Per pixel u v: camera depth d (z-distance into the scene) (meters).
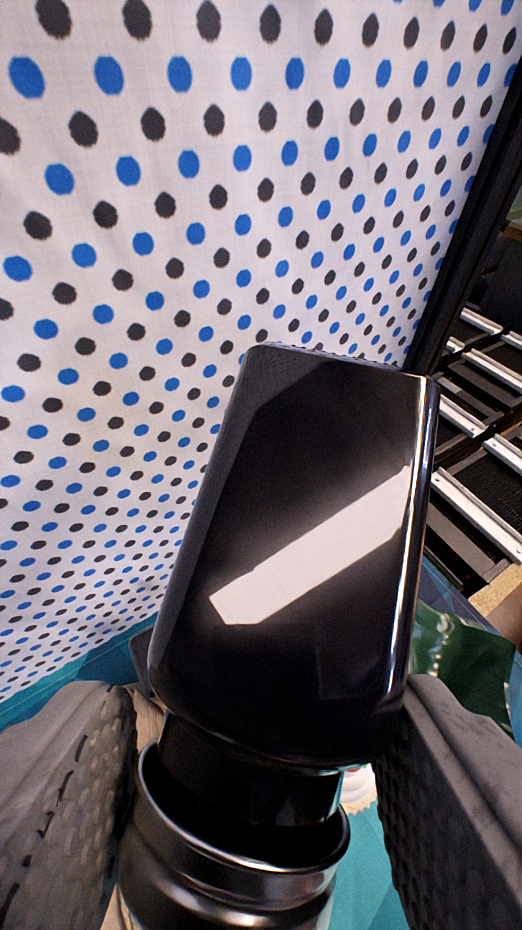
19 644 0.273
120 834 0.063
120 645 0.351
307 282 0.193
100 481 0.207
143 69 0.105
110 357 0.160
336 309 0.219
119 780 0.069
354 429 0.070
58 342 0.144
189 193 0.134
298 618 0.059
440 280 0.250
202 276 0.158
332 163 0.156
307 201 0.162
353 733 0.054
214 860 0.050
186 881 0.051
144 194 0.126
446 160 0.189
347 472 0.067
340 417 0.071
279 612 0.060
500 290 1.407
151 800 0.057
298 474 0.067
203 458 0.245
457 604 0.384
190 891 0.051
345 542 0.063
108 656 0.345
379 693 0.055
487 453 0.903
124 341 0.159
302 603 0.060
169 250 0.144
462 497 0.810
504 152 0.194
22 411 0.154
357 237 0.191
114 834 0.066
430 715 0.056
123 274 0.140
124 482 0.218
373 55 0.136
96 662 0.341
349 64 0.134
